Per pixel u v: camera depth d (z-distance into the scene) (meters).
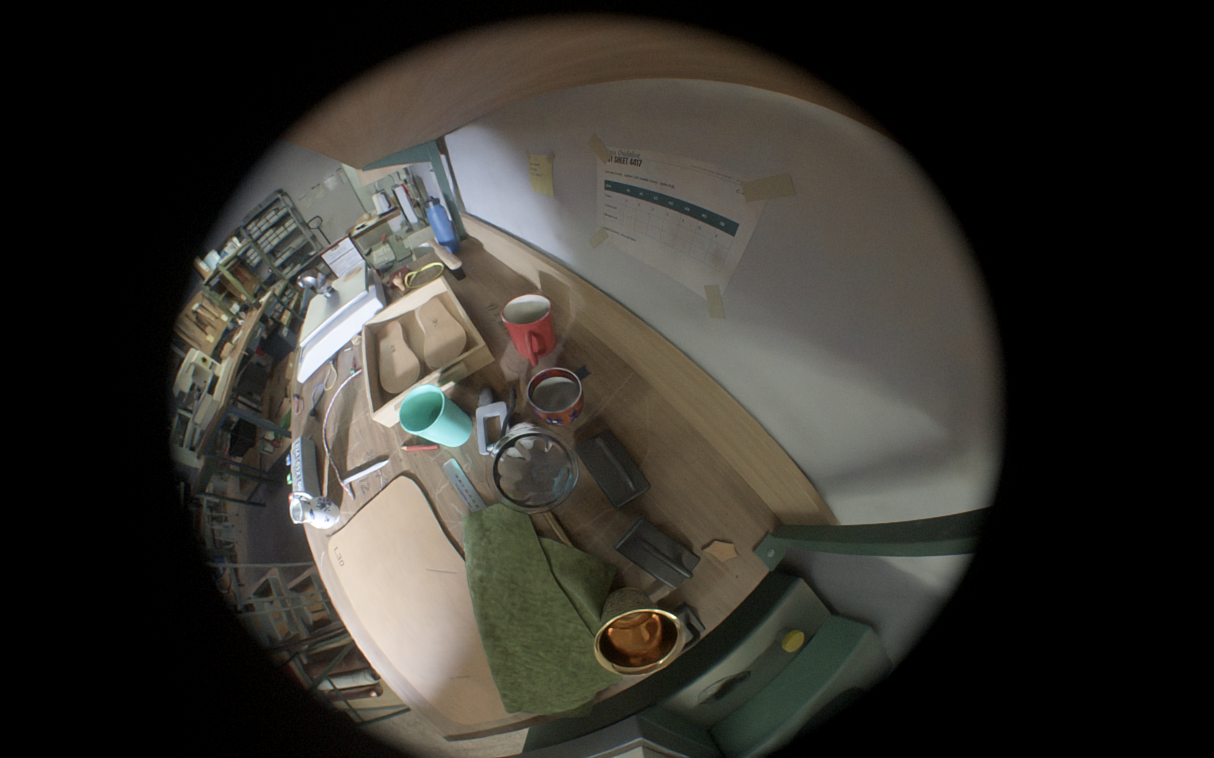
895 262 0.060
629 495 0.295
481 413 0.356
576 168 0.219
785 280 0.149
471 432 0.355
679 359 0.297
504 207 0.424
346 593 0.201
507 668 0.175
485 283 0.528
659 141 0.128
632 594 0.217
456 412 0.305
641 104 0.099
